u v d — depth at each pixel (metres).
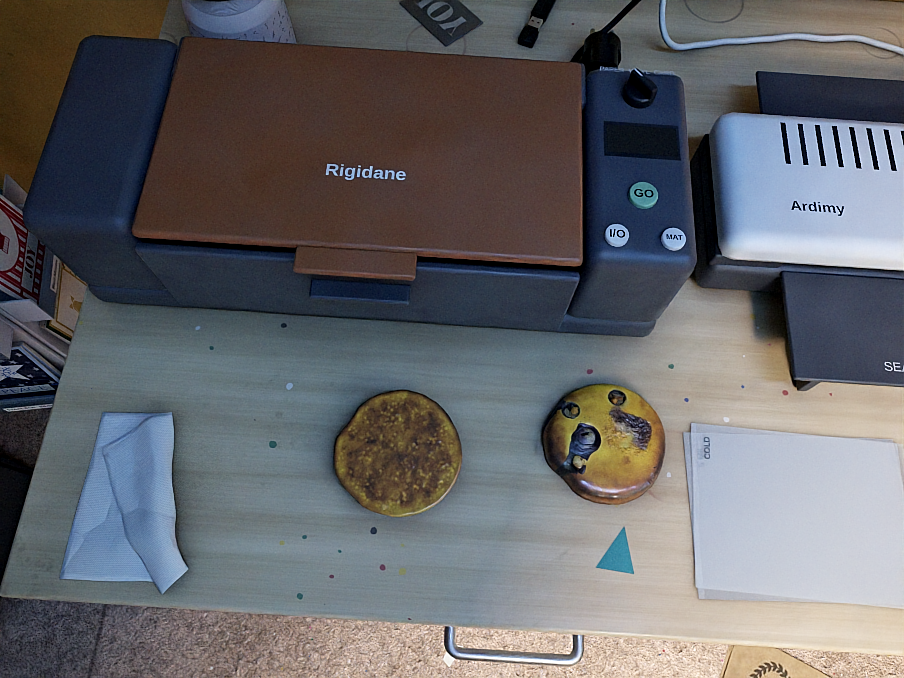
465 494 0.532
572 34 0.706
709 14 0.721
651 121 0.500
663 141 0.493
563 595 0.507
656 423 0.544
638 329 0.557
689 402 0.565
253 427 0.547
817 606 0.509
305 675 1.293
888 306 0.550
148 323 0.577
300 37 0.695
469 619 0.500
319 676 1.293
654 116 0.502
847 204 0.535
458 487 0.534
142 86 0.500
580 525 0.526
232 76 0.503
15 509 1.360
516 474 0.539
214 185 0.468
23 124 1.026
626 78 0.514
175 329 0.576
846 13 0.727
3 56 0.897
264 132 0.485
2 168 1.137
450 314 0.527
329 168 0.476
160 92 0.502
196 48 0.512
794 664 1.318
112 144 0.481
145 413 0.549
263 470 0.535
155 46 0.514
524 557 0.517
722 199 0.546
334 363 0.569
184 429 0.545
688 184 0.484
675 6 0.724
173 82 0.500
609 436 0.537
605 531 0.525
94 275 0.524
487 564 0.514
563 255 0.456
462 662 1.308
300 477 0.534
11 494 1.344
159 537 0.497
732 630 0.502
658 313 0.531
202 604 0.499
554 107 0.500
